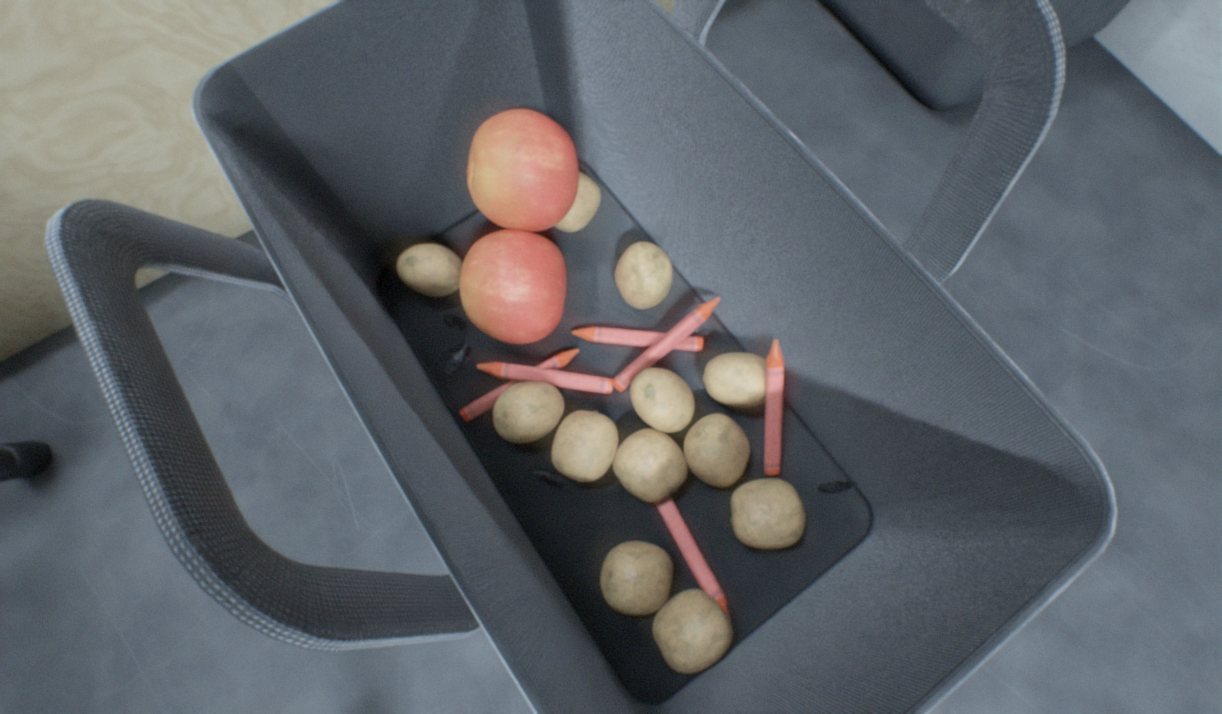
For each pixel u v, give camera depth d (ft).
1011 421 0.714
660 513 1.292
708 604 1.123
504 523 1.111
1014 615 0.580
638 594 1.109
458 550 0.643
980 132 0.574
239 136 0.900
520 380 1.326
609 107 1.210
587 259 1.488
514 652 0.585
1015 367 0.667
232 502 0.415
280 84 0.907
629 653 1.205
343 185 1.172
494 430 1.357
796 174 0.796
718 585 1.214
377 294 1.458
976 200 0.614
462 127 1.248
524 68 1.214
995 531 0.796
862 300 0.845
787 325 1.119
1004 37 0.510
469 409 1.336
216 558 0.357
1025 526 0.735
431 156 1.263
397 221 1.374
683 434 1.345
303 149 1.038
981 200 0.609
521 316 1.219
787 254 0.954
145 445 0.366
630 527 1.284
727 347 1.407
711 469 1.191
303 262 0.841
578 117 1.398
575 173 1.228
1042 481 0.717
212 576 0.349
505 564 0.854
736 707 0.885
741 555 1.261
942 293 0.697
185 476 0.380
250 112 0.909
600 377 1.352
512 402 1.204
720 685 1.039
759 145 0.829
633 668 1.196
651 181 1.267
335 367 0.677
